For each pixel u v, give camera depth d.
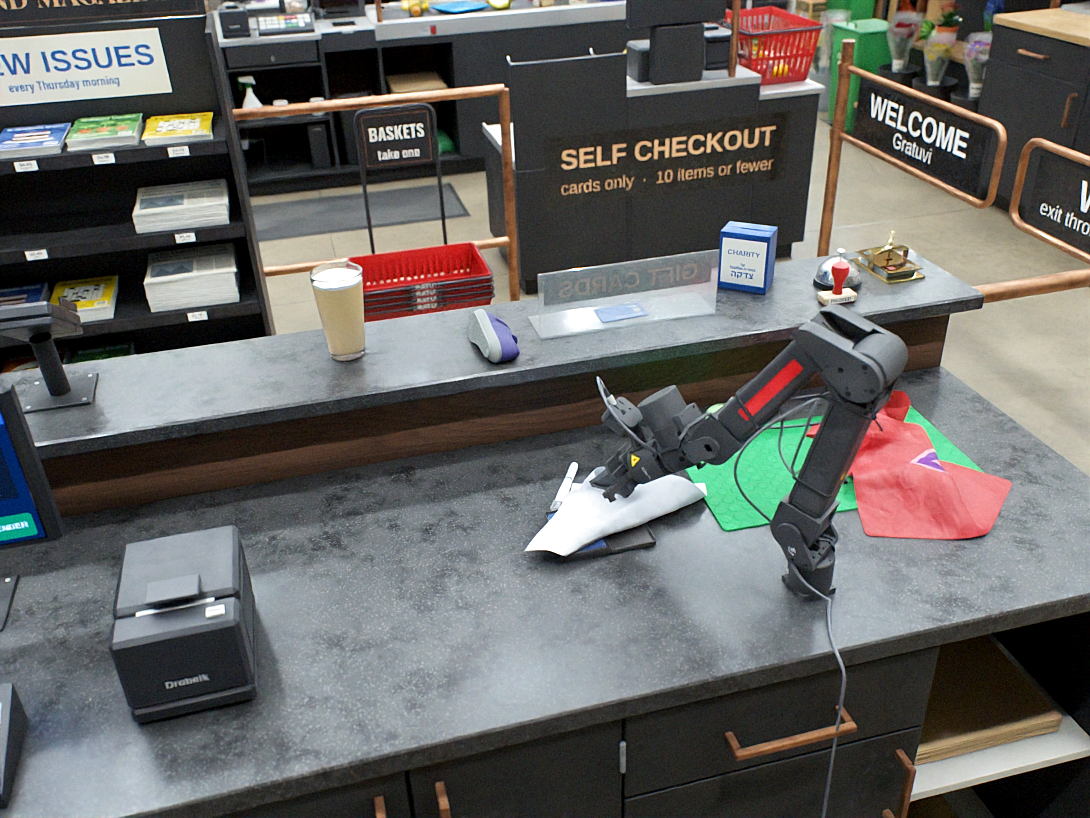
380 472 1.678
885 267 1.861
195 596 1.217
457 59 5.621
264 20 5.393
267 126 6.150
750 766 1.380
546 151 4.108
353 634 1.347
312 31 5.374
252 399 1.562
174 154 3.159
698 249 4.517
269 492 1.640
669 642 1.312
